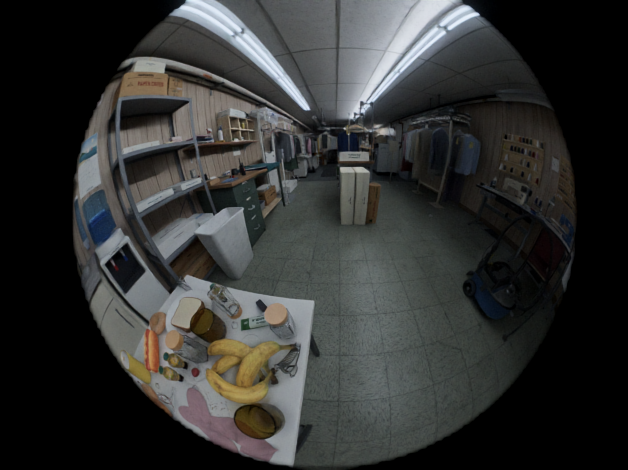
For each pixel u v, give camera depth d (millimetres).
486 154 1594
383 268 1333
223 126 1540
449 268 1180
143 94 290
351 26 671
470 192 2164
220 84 1182
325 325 876
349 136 3124
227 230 1084
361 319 898
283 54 1116
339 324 878
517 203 884
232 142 1654
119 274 296
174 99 606
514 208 950
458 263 1208
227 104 1630
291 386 173
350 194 1898
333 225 2136
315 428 243
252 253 1526
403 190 3582
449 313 772
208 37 434
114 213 382
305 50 1090
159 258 633
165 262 681
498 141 1239
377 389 445
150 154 677
